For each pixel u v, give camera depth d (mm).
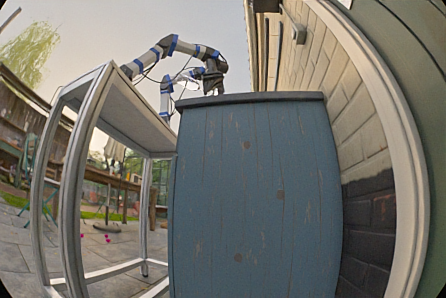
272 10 696
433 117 82
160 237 1927
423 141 110
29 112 1826
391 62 157
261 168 411
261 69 2515
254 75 2959
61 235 165
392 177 166
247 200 389
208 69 737
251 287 300
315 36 403
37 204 223
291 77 814
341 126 360
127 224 2316
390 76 163
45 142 285
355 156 295
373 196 217
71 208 197
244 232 361
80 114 259
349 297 174
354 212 277
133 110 466
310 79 543
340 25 248
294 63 713
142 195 890
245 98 477
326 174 372
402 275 67
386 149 187
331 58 350
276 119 452
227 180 415
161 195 7061
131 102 427
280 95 462
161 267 716
